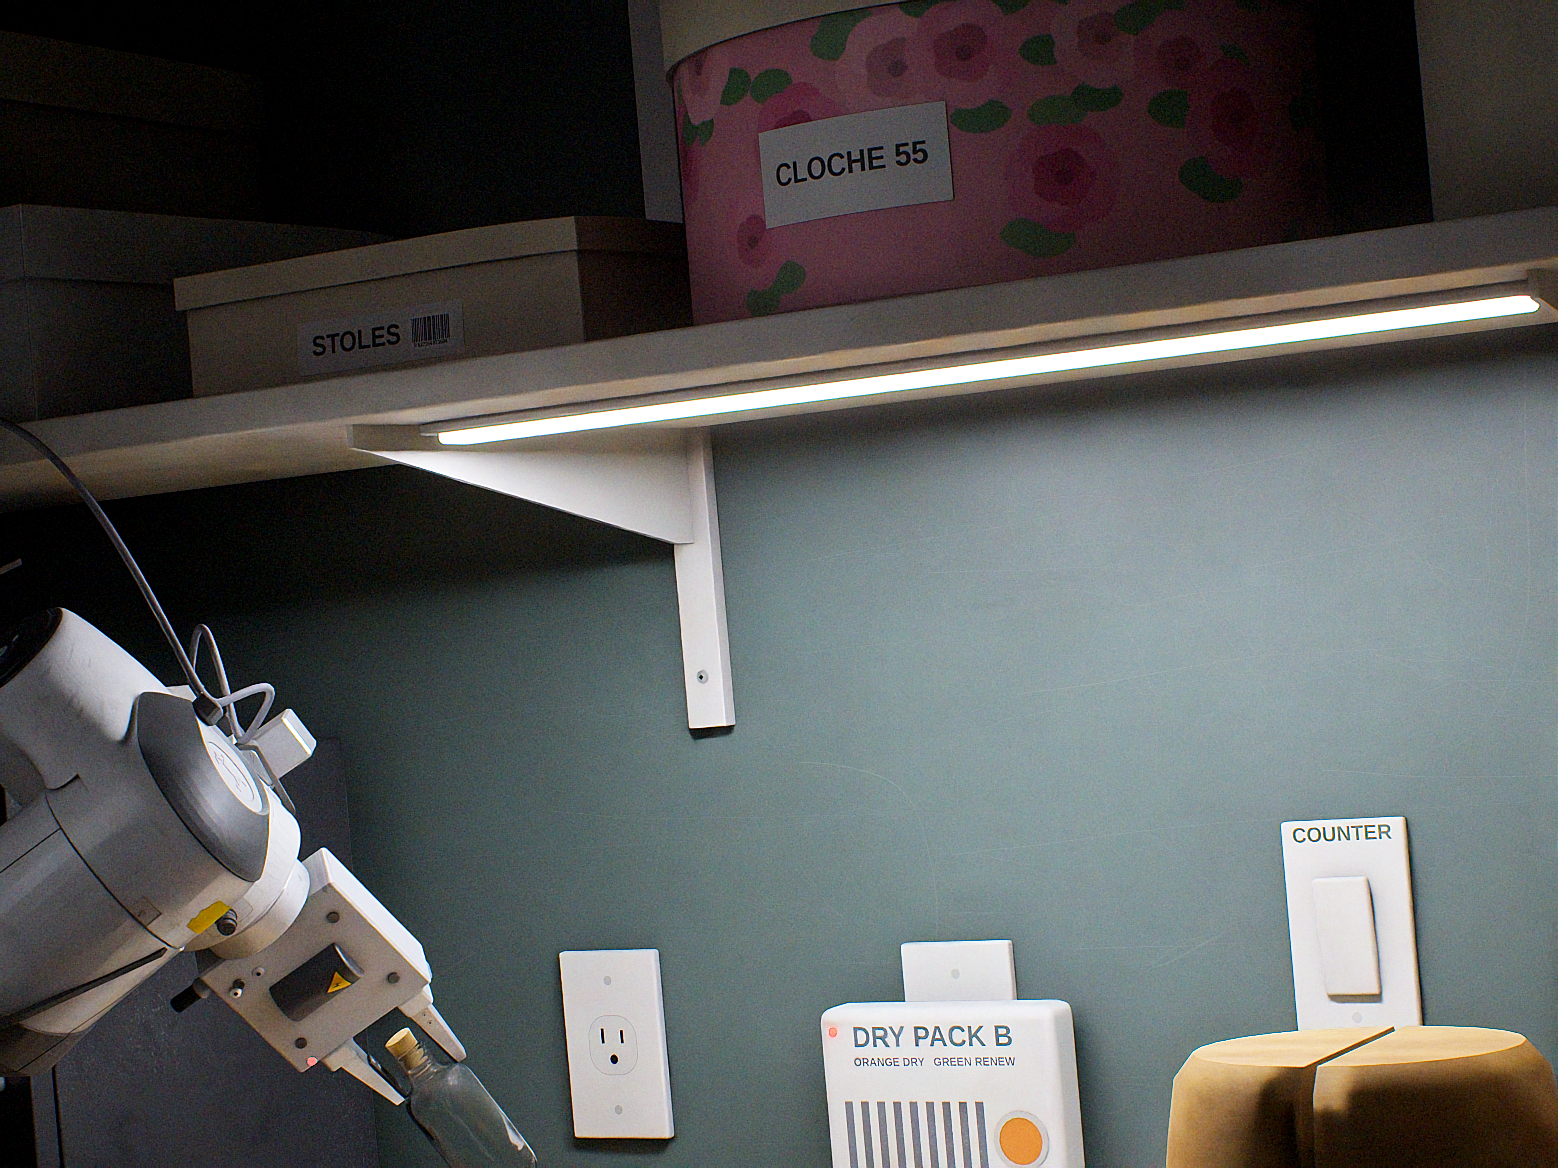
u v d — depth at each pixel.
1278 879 1.747
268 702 1.545
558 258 1.637
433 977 2.040
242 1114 1.921
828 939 1.892
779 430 1.897
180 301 1.757
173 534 2.137
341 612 2.067
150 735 1.436
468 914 2.024
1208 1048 1.421
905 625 1.859
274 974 1.602
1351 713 1.723
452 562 2.021
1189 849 1.773
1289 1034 1.442
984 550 1.831
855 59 1.469
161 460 1.793
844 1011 1.844
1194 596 1.766
